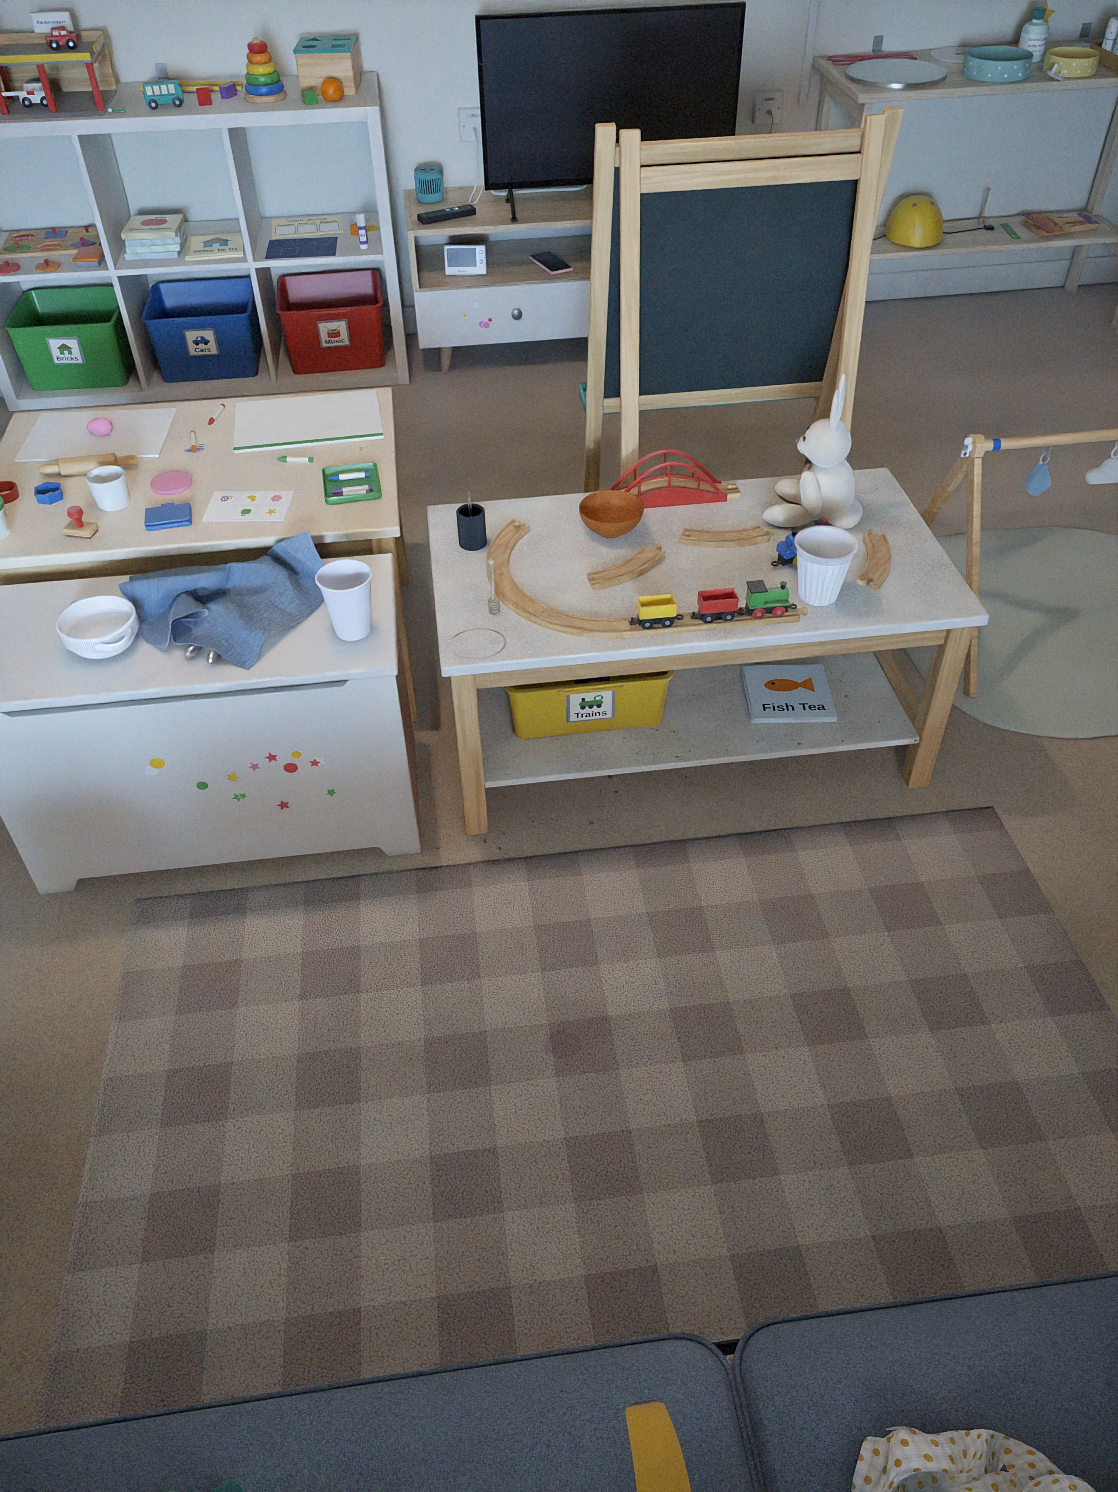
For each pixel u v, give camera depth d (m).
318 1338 1.502
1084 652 2.506
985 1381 1.040
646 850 2.117
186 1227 1.613
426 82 3.365
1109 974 1.903
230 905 2.038
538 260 3.501
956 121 3.631
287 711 1.857
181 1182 1.662
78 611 1.869
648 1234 1.594
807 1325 1.089
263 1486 0.991
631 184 2.026
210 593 1.966
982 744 2.317
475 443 3.278
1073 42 3.483
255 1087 1.772
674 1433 1.013
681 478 2.228
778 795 2.219
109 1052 1.822
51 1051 1.829
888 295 3.968
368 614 1.851
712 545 2.100
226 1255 1.583
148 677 1.805
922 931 1.970
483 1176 1.659
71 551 2.020
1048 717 2.352
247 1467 1.002
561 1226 1.604
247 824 2.016
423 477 3.141
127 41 3.208
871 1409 1.021
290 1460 1.005
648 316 2.299
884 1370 1.047
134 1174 1.672
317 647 1.855
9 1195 1.656
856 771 2.265
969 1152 1.675
